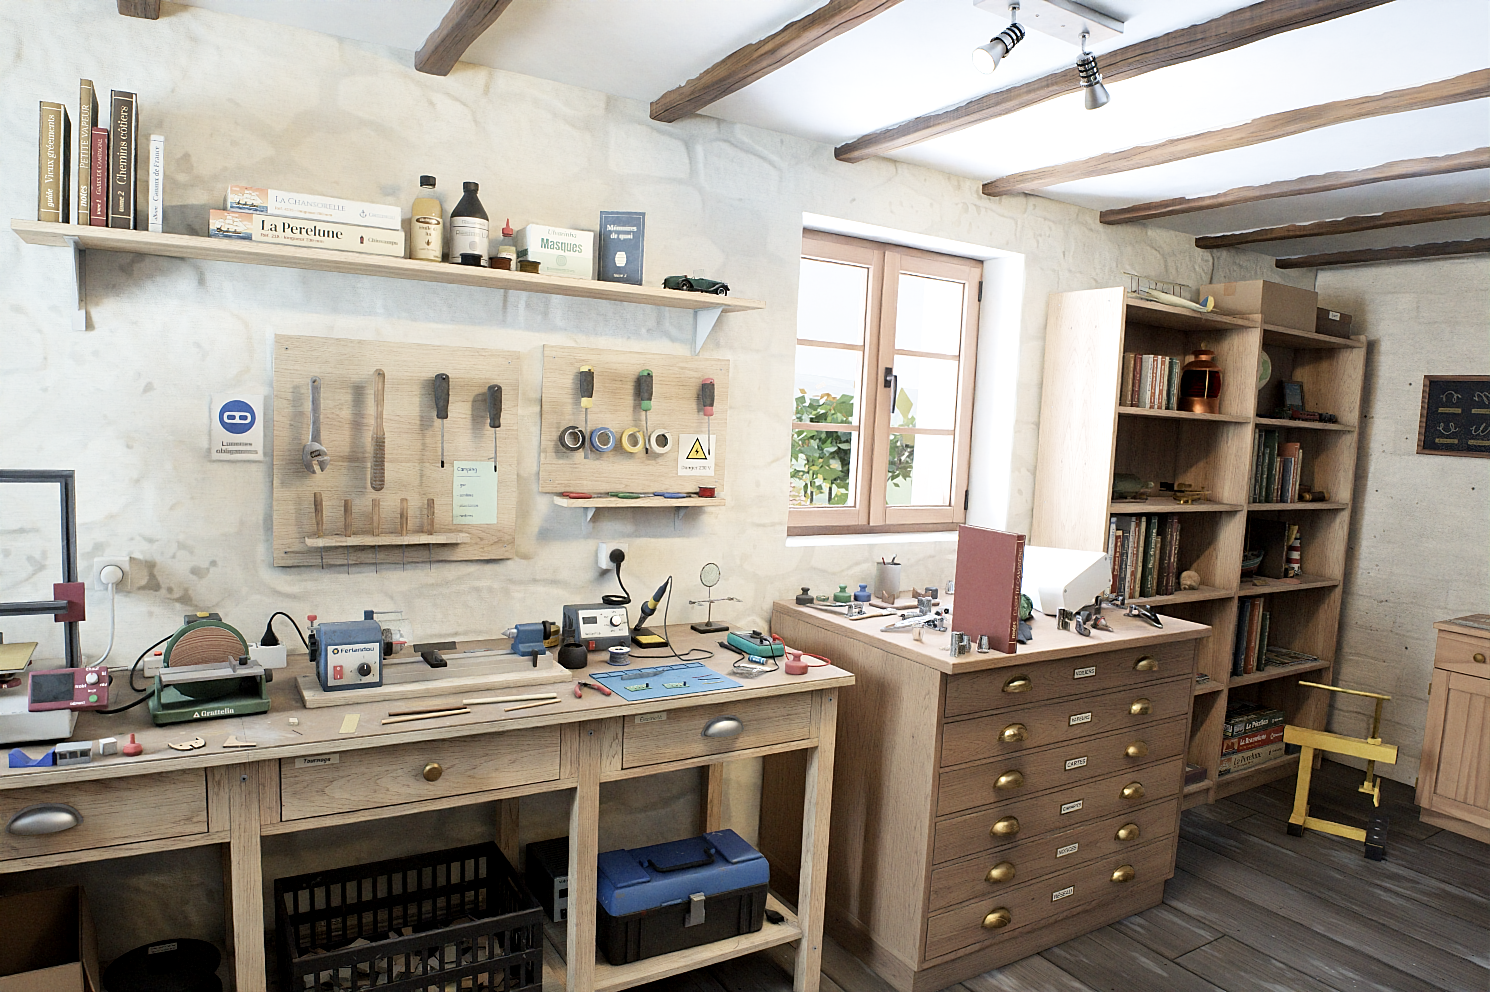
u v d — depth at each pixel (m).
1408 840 3.227
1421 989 2.310
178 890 2.006
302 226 1.825
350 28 1.946
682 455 2.519
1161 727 2.606
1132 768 2.558
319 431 2.010
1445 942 2.541
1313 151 2.436
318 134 1.996
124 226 1.671
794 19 1.819
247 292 1.960
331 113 2.003
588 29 1.921
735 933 2.176
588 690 1.933
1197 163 2.631
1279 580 3.733
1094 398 3.024
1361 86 1.958
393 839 2.242
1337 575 3.863
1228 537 3.460
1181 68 1.947
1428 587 3.716
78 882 1.899
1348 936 2.573
